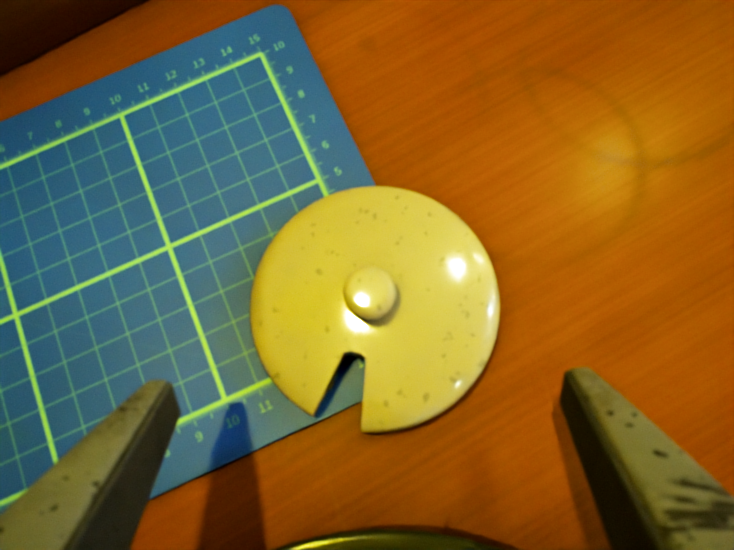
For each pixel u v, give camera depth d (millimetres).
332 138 172
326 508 148
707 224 159
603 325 154
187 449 152
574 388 108
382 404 142
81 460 95
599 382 108
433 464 149
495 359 154
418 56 180
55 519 84
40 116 182
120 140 178
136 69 184
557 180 166
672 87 171
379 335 144
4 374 161
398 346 144
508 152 169
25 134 181
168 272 165
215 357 158
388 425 142
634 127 168
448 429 151
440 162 170
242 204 169
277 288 152
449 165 170
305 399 145
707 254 157
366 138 174
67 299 165
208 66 182
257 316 151
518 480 146
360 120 176
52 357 161
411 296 146
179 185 172
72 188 175
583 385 108
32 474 153
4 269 169
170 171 174
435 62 179
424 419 142
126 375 158
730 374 149
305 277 151
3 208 175
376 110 176
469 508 145
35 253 170
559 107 172
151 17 191
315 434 153
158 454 109
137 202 172
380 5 186
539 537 142
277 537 147
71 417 157
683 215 160
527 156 169
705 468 144
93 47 190
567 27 178
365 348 144
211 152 174
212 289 163
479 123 172
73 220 172
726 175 162
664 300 155
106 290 165
